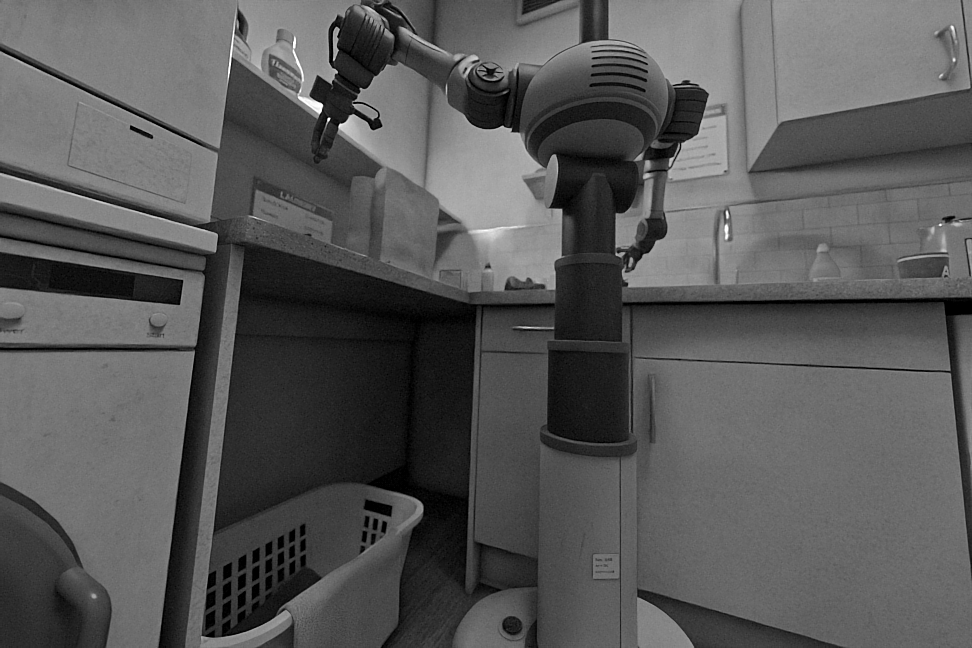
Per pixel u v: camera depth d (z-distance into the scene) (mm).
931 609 659
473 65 602
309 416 1260
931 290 678
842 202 1224
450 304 1124
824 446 745
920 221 1140
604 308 534
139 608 391
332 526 1079
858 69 990
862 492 714
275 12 1150
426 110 1987
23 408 318
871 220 1188
